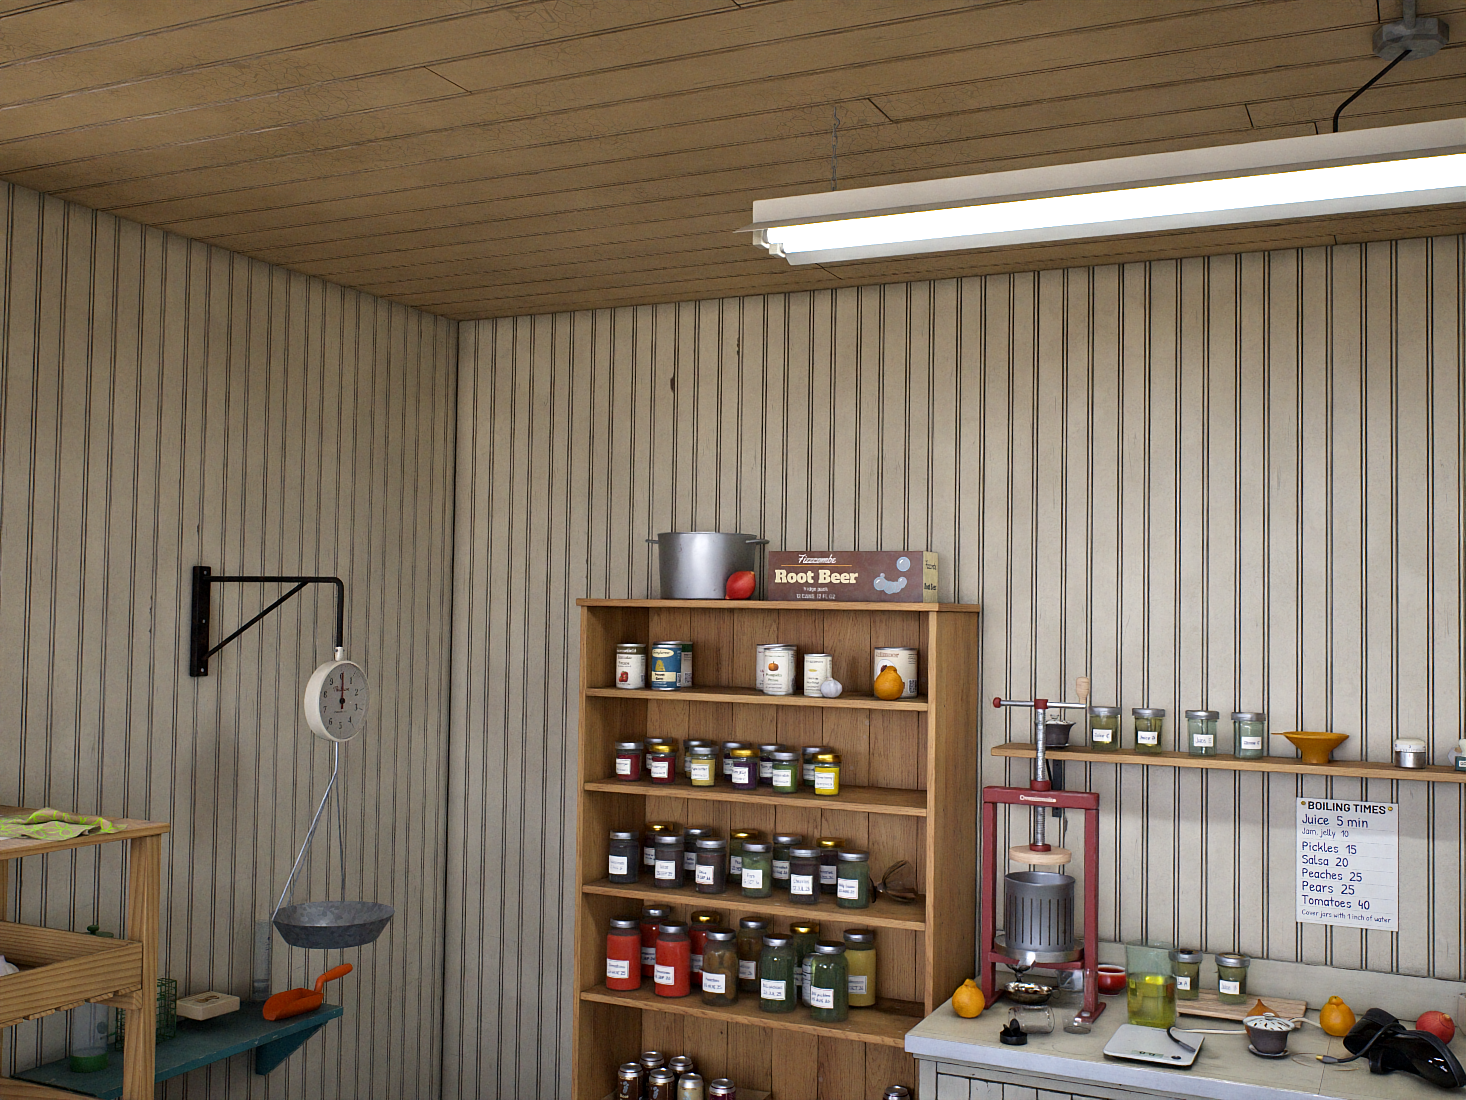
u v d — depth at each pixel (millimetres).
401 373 4114
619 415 4106
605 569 4106
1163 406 3460
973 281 3675
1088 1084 2873
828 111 2468
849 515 3794
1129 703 3465
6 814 2790
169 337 3350
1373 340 3266
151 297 3303
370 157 2761
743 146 2663
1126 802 3459
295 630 3725
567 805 4128
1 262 2953
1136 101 2397
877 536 3761
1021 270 3594
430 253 3509
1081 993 3359
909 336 3744
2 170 2884
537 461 4219
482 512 4295
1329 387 3302
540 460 4215
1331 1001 3048
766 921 3737
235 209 3141
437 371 4265
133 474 3260
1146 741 3326
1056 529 3558
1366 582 3257
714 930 3620
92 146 2723
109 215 3198
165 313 3340
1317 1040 3010
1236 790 3354
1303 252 3337
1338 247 3306
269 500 3641
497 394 4289
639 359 4085
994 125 2526
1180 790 3407
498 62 2274
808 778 3677
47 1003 2489
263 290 3624
